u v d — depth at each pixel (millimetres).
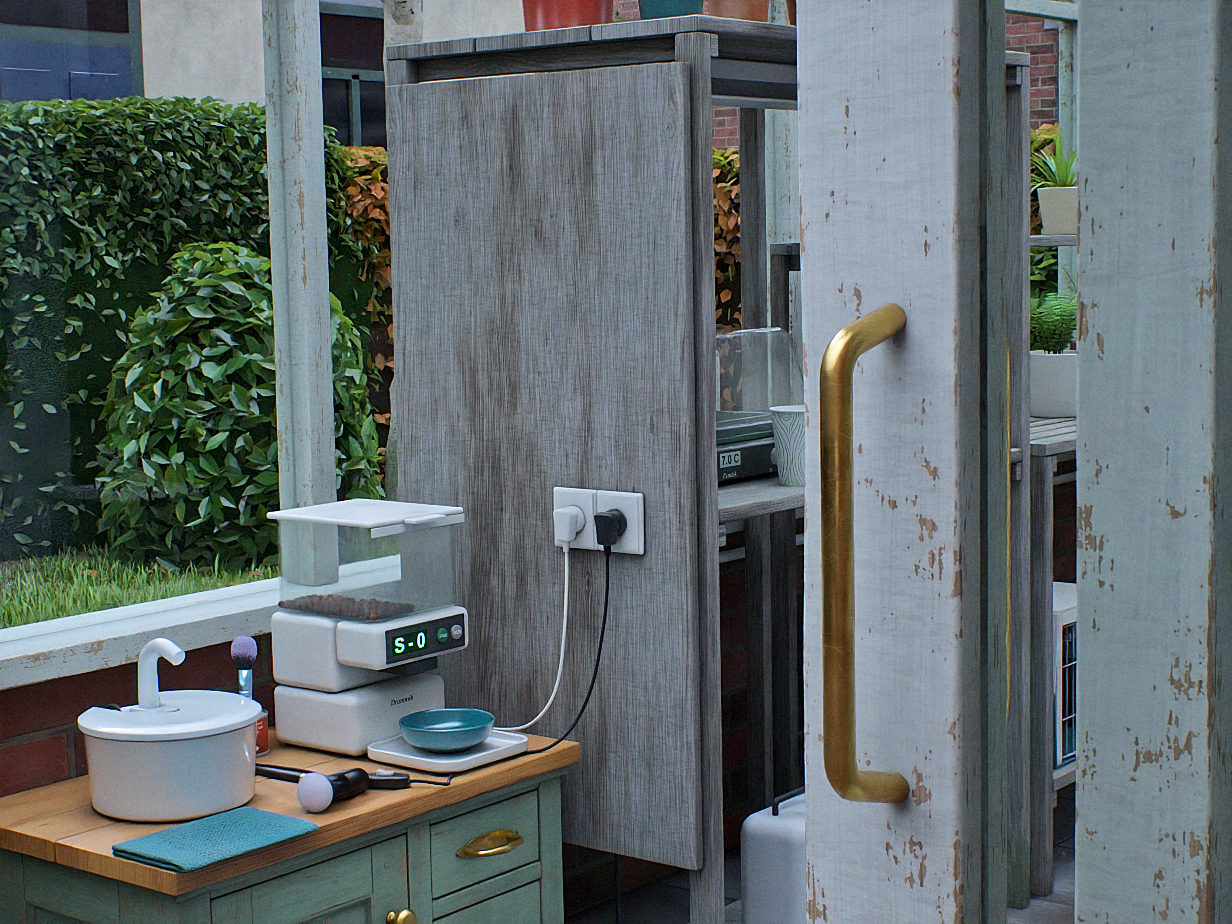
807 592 816
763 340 3727
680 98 2659
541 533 2877
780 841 3119
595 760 2855
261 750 2776
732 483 3020
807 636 817
